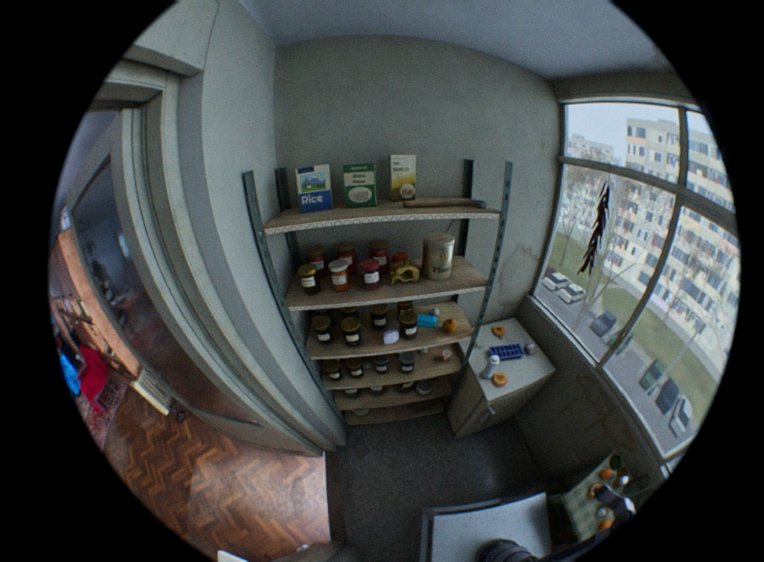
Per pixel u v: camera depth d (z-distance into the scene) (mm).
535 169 888
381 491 883
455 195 914
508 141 802
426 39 511
